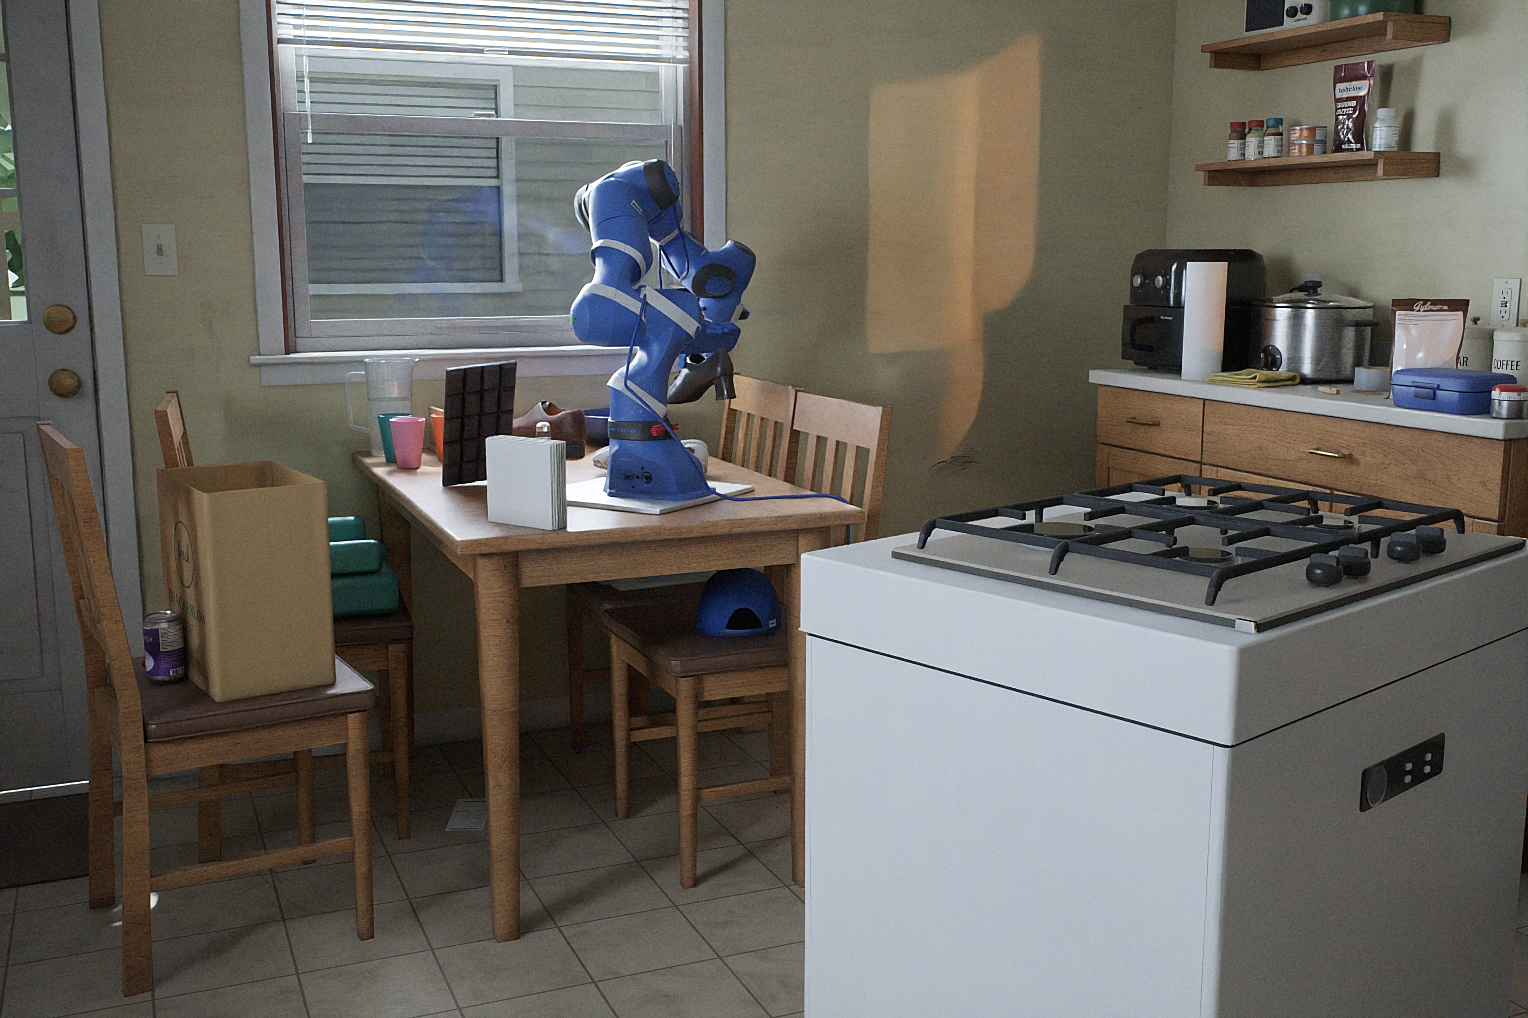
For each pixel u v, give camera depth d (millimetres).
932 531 2043
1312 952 1650
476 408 2976
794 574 2846
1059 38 4193
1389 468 3079
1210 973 1521
